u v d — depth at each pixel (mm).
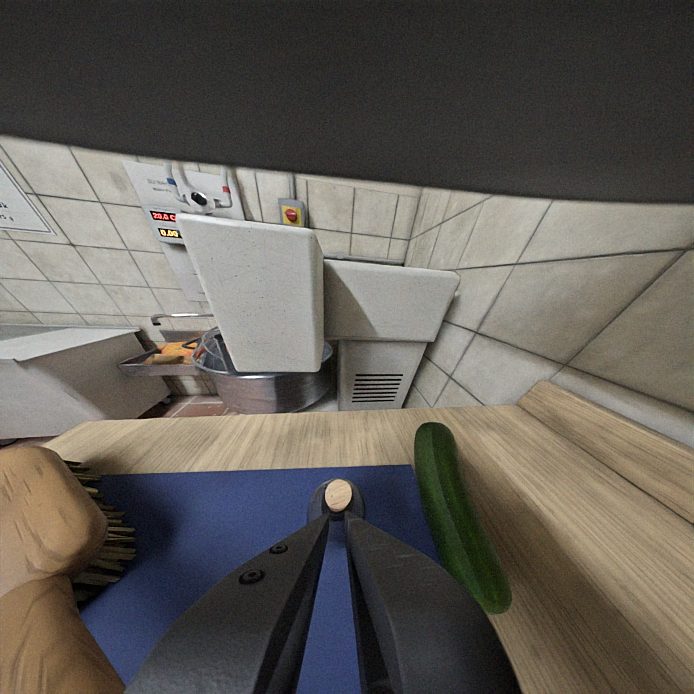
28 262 753
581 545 147
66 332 839
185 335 1017
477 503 170
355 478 181
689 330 181
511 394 359
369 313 452
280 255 222
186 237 202
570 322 273
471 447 231
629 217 220
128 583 112
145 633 97
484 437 248
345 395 674
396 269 401
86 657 68
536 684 93
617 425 211
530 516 163
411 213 809
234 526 140
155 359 802
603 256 242
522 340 341
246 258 220
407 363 609
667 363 193
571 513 168
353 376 616
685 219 185
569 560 138
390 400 722
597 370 243
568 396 255
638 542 151
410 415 279
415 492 173
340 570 123
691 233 182
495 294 401
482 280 437
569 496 183
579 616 114
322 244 840
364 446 220
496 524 156
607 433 218
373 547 56
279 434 228
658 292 199
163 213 676
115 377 860
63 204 666
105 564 109
